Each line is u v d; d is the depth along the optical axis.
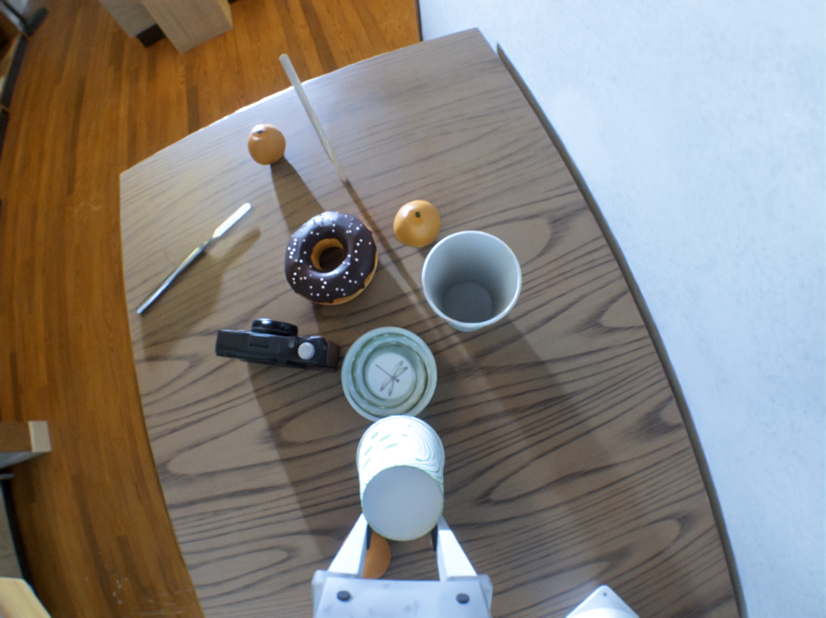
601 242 0.424
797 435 0.227
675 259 0.333
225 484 0.399
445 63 0.498
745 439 0.293
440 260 0.345
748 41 0.168
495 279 0.376
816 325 0.193
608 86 0.326
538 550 0.358
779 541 0.259
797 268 0.198
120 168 1.461
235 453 0.406
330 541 0.377
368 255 0.405
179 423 0.418
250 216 0.469
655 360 0.390
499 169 0.454
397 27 1.484
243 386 0.422
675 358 0.384
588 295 0.412
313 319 0.432
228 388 0.423
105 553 1.099
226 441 0.409
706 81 0.215
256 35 1.559
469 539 0.367
